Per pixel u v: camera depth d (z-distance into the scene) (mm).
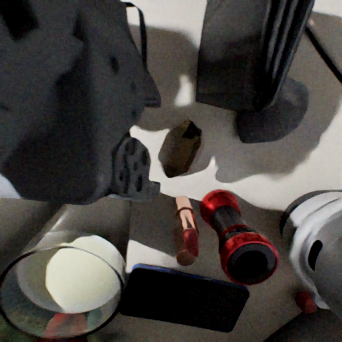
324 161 251
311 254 226
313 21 204
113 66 65
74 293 164
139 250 274
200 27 198
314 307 292
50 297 163
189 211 225
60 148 63
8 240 174
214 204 235
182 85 212
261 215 270
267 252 173
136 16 192
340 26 207
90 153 60
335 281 187
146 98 136
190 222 205
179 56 204
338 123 237
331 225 210
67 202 66
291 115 204
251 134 210
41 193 68
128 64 69
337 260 187
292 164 249
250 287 308
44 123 59
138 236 267
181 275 281
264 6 89
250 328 333
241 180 252
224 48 134
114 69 65
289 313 328
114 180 70
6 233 173
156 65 205
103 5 71
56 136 63
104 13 71
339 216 212
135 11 191
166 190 249
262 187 257
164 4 191
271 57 94
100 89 58
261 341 343
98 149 60
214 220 224
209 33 171
